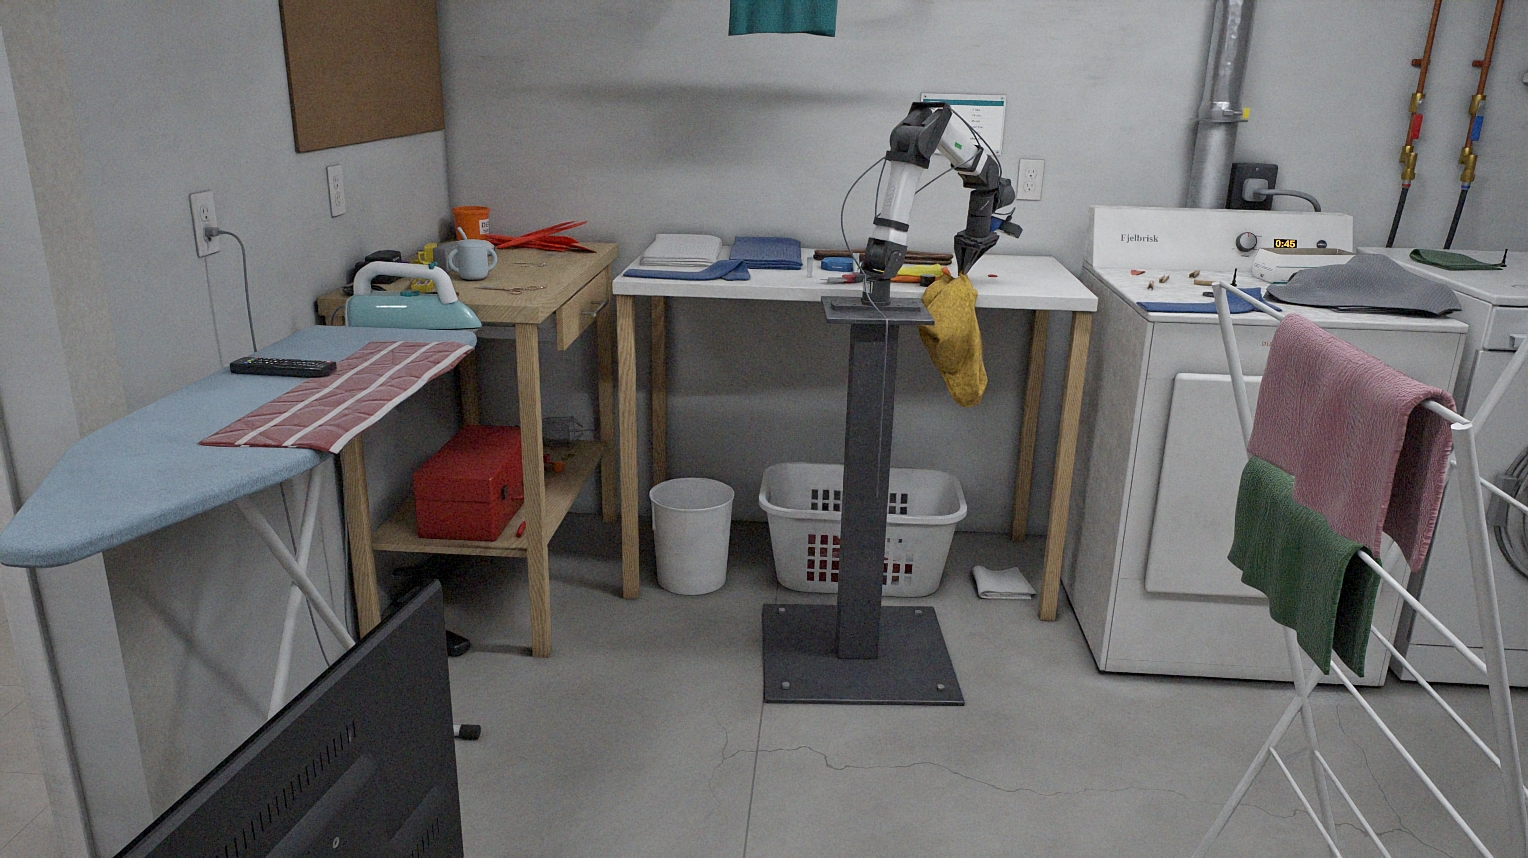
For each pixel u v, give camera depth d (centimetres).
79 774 191.1
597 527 346.6
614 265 330.2
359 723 156.9
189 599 201.4
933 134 237.9
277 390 184.0
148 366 186.3
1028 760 235.0
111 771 190.4
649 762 231.4
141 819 193.3
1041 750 238.5
